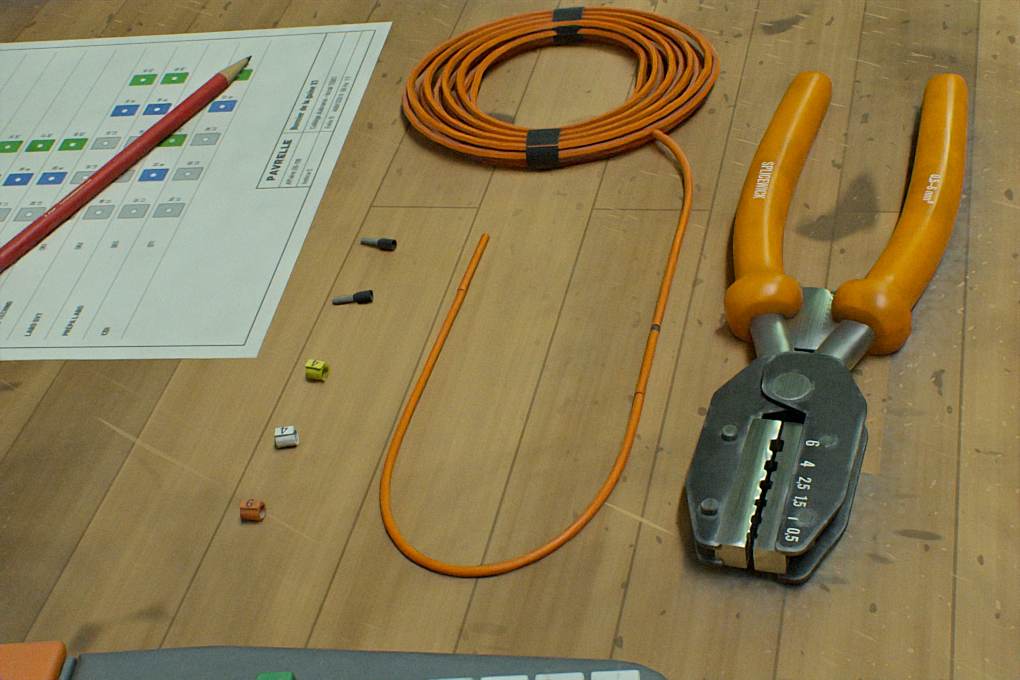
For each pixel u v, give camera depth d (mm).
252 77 649
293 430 477
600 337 493
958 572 402
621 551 426
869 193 522
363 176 582
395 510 452
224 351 520
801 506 406
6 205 609
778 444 432
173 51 677
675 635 402
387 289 530
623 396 471
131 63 675
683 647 399
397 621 422
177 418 499
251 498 466
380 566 437
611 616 410
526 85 609
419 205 562
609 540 430
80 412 510
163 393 509
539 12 627
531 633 411
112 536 465
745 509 411
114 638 435
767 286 466
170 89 654
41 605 449
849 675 385
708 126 567
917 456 433
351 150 597
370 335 513
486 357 495
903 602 398
